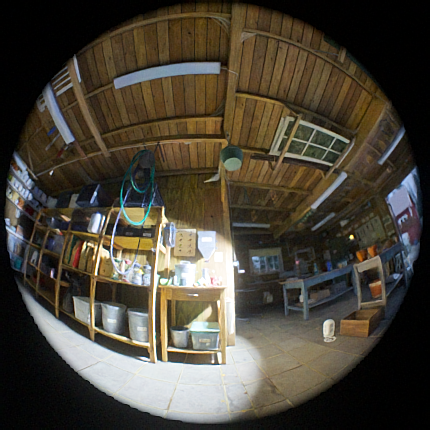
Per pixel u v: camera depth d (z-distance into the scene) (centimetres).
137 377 45.9
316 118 147.3
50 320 52.4
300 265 462.2
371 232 245.3
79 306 88.7
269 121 172.5
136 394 26.4
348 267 206.1
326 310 173.5
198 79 122.7
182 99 145.0
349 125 133.2
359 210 289.6
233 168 138.3
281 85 120.1
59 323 61.5
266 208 372.1
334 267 367.5
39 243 116.2
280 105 146.2
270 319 227.1
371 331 38.8
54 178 193.0
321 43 45.6
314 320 150.2
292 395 24.3
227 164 133.6
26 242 111.9
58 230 122.7
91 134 151.1
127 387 30.1
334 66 66.0
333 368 31.2
